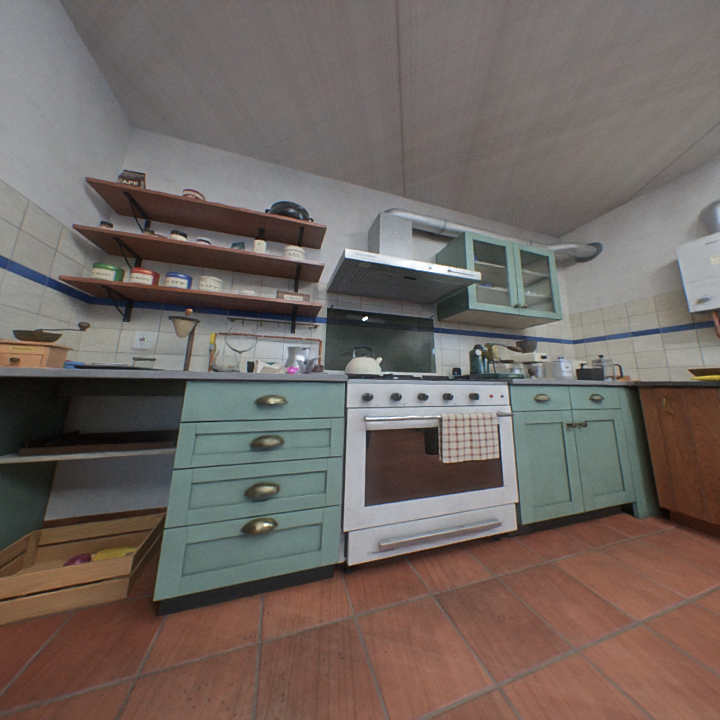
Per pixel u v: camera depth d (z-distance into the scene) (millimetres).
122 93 1243
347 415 896
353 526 838
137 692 536
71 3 947
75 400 1123
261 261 1311
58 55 955
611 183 1755
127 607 735
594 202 1939
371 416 922
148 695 531
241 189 1536
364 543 840
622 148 1495
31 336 780
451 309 1660
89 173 1143
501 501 1028
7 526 893
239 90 1223
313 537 806
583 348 2138
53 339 823
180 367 1279
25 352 760
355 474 869
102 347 1196
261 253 1260
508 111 1301
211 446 764
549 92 1214
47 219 967
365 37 1029
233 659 602
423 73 1146
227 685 550
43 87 910
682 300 1626
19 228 871
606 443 1289
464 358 1830
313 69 1137
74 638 645
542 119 1338
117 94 1247
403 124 1373
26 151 871
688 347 1586
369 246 1704
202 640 645
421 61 1104
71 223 1073
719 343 1474
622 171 1655
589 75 1145
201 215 1304
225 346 1359
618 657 618
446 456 919
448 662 602
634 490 1283
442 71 1138
